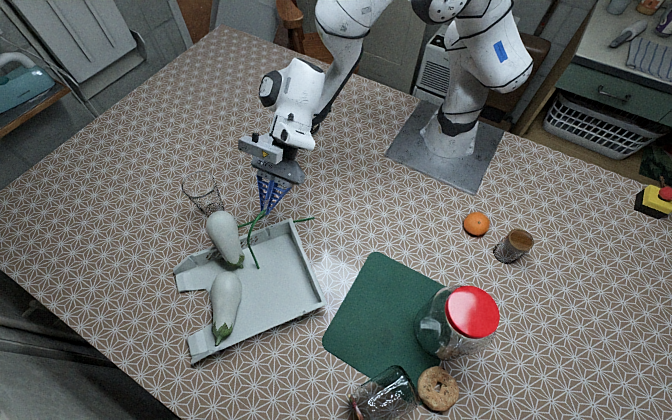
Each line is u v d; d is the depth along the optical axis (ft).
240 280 2.920
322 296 2.668
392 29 7.219
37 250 3.103
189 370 2.578
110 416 3.381
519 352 2.627
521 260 3.019
